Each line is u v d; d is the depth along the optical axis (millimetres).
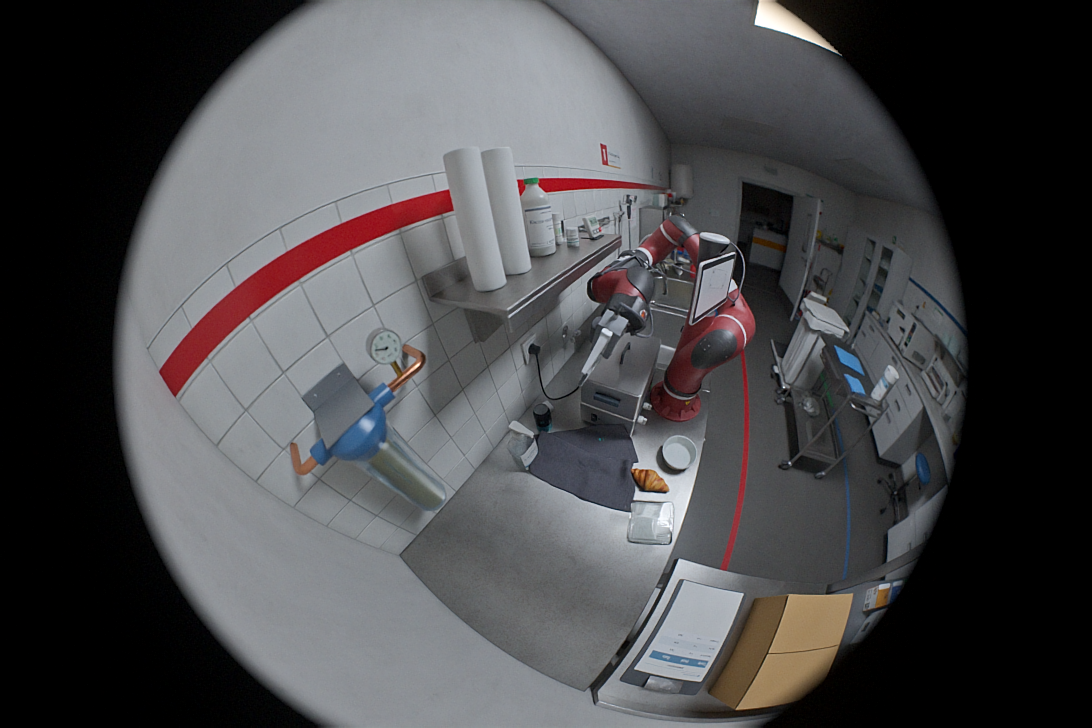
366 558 334
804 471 999
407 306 414
